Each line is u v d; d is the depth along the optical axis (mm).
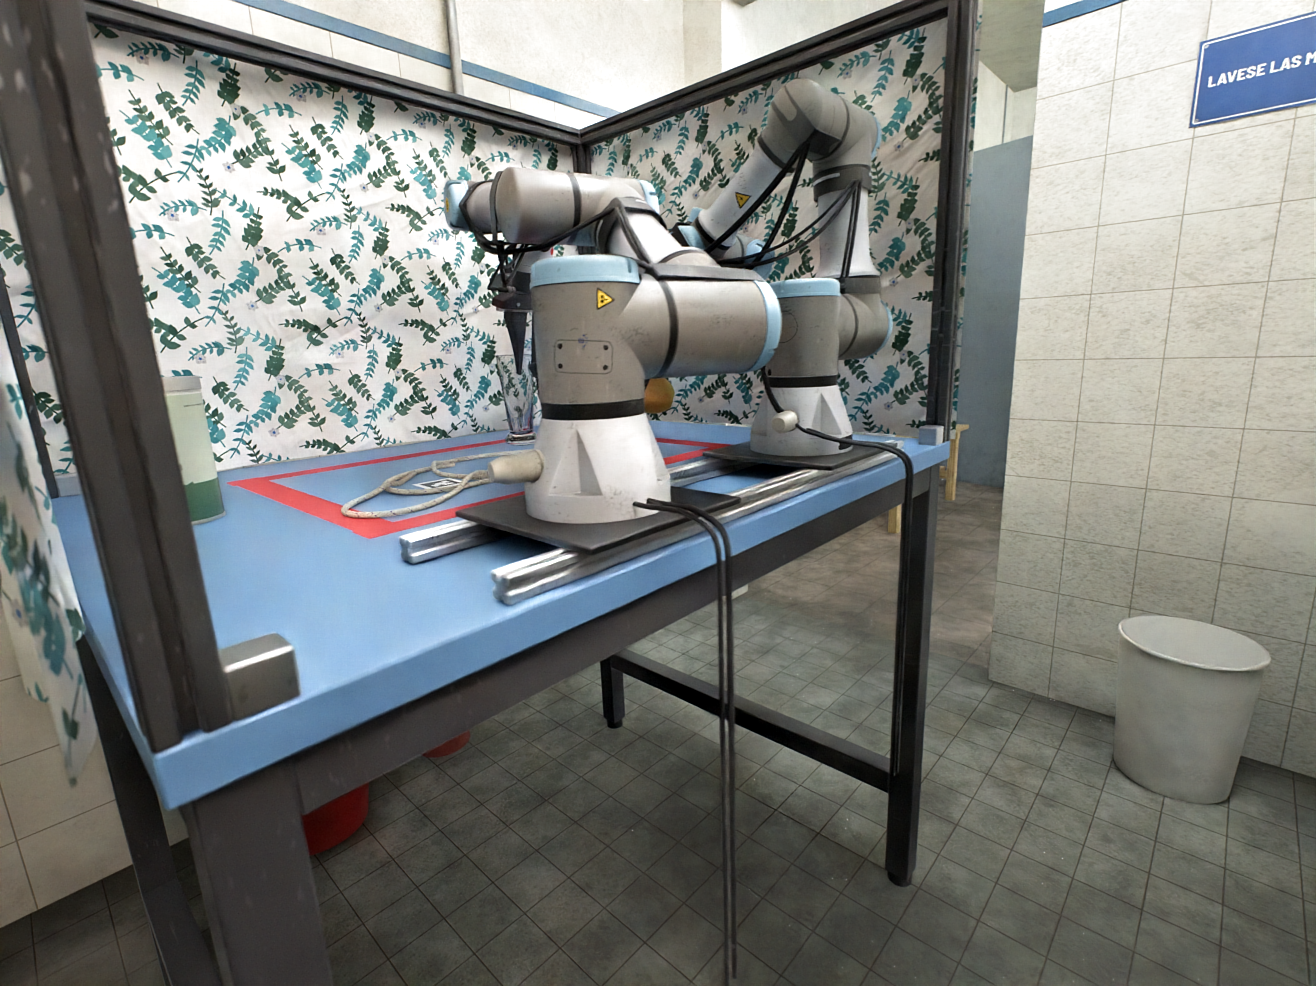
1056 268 1505
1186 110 1303
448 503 696
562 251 1411
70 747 252
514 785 1435
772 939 1041
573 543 448
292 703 305
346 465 969
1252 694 1234
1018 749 1490
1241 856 1166
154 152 874
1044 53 1445
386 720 352
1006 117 4583
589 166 1377
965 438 4113
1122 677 1375
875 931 1048
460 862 1224
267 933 318
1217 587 1411
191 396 636
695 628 2193
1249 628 1386
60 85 224
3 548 295
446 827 1316
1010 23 3594
